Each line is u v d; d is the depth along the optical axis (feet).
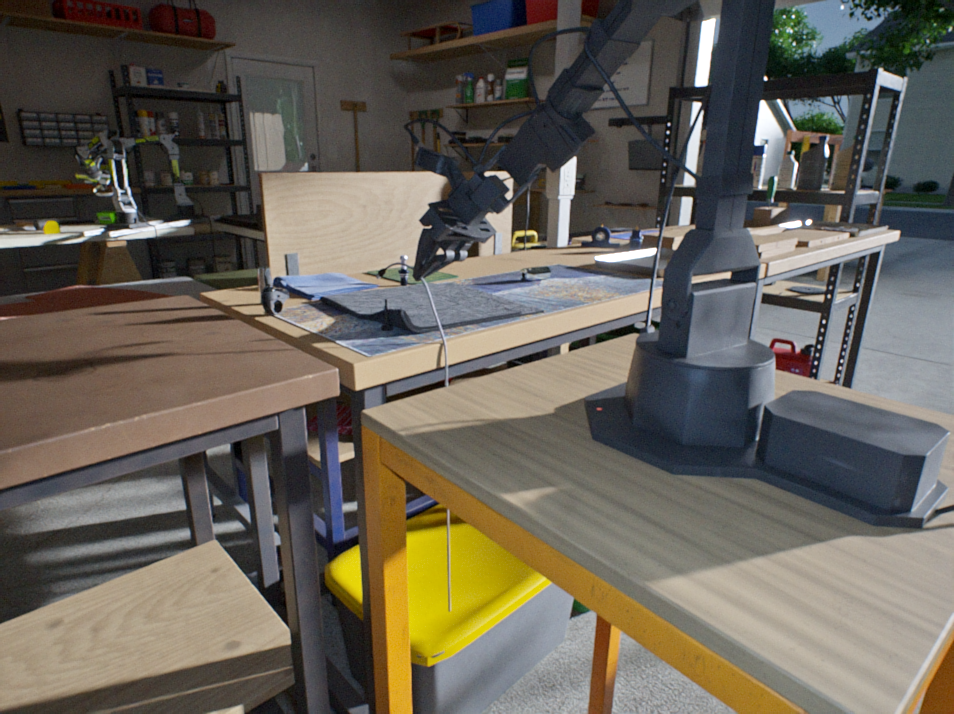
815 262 5.760
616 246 5.781
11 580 5.518
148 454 2.054
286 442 2.409
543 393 2.177
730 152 1.622
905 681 0.976
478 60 18.684
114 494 6.945
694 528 1.380
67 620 3.190
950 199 56.434
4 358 2.445
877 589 1.188
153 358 2.464
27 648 3.005
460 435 1.836
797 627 1.088
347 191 5.046
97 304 4.692
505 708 4.277
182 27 15.442
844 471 1.466
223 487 5.894
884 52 58.342
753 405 1.687
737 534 1.359
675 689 4.446
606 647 3.393
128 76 14.639
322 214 4.941
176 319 3.064
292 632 2.753
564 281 4.125
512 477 1.595
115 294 5.041
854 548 1.314
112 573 5.625
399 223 5.477
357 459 2.777
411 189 5.479
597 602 1.313
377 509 2.053
